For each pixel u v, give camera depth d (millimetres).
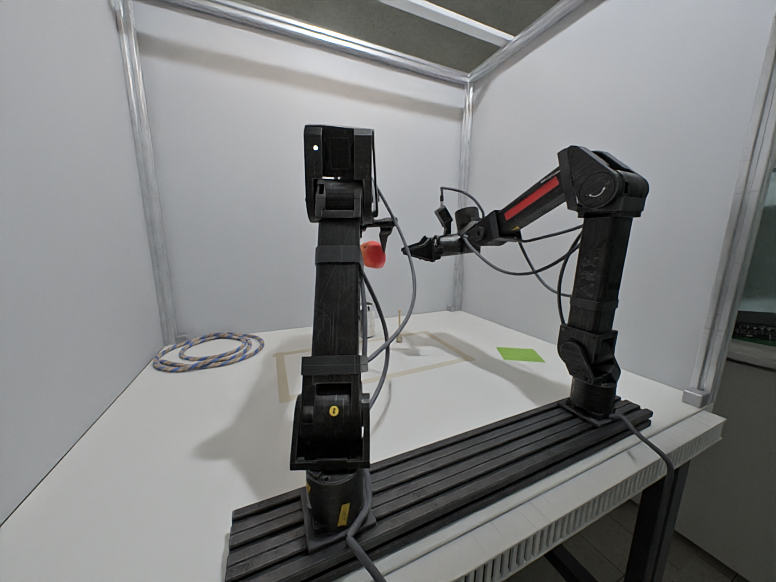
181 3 740
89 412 480
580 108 757
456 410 532
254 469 394
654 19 608
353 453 292
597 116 721
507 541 304
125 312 626
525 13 1413
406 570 277
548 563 1023
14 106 374
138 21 721
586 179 423
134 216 705
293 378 651
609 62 689
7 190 354
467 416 514
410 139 1074
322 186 383
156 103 762
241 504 342
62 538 302
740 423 931
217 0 754
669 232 608
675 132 589
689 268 583
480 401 562
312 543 265
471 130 1143
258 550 265
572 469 397
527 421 455
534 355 786
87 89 543
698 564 1022
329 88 929
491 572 294
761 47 483
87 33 557
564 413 476
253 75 839
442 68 1046
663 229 617
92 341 502
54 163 440
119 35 691
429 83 1066
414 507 313
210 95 806
